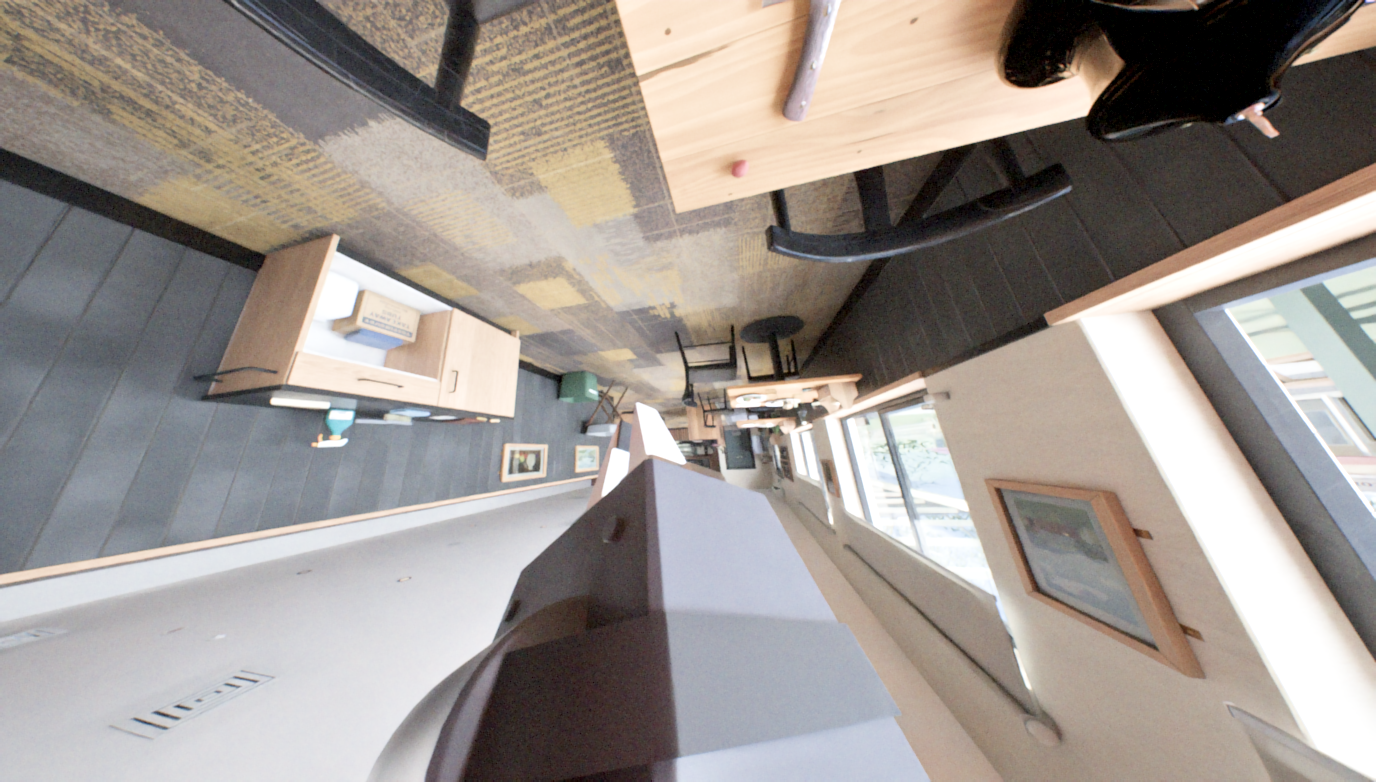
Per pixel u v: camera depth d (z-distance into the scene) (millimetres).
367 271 1264
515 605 74
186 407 1035
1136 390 607
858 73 304
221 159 869
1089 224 620
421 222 1128
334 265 1218
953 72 307
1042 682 885
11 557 763
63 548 821
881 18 266
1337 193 358
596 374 3306
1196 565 537
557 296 1684
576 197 1050
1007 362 849
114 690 1792
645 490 56
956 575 1145
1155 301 594
